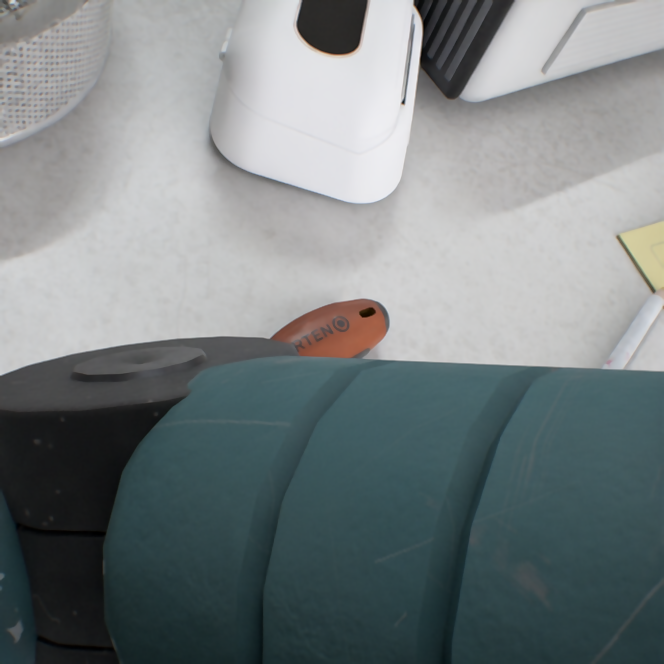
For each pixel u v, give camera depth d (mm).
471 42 393
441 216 404
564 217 430
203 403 51
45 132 360
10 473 55
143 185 362
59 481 53
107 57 390
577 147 461
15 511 56
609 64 509
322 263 370
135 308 332
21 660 58
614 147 471
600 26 423
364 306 335
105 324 325
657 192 463
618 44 454
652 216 452
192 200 366
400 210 398
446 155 426
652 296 410
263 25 337
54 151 357
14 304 318
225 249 358
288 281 360
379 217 392
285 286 358
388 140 355
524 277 401
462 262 394
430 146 426
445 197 411
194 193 368
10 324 313
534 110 465
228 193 373
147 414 52
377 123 345
